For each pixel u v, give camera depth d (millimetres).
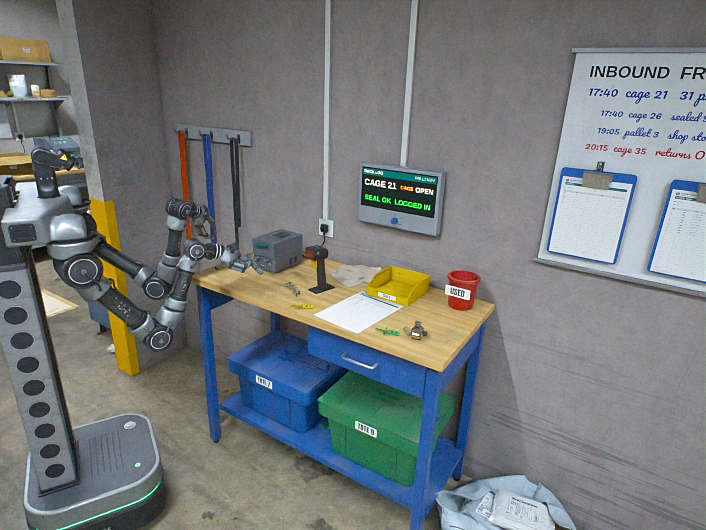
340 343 1717
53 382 1638
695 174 1420
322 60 2013
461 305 1817
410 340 1599
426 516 1828
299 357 2282
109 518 1791
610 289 1656
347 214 2176
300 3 1991
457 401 2145
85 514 1736
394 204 1974
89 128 2369
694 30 1337
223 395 2743
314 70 2049
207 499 2061
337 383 2109
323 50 1997
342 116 2040
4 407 2576
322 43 1990
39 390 1620
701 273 1470
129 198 2610
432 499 1873
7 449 2291
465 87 1724
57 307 3695
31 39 4402
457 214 1884
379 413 1927
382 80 1892
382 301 1880
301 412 2128
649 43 1400
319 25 1973
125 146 2523
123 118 2479
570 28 1496
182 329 3144
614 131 1500
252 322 2773
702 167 1406
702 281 1476
